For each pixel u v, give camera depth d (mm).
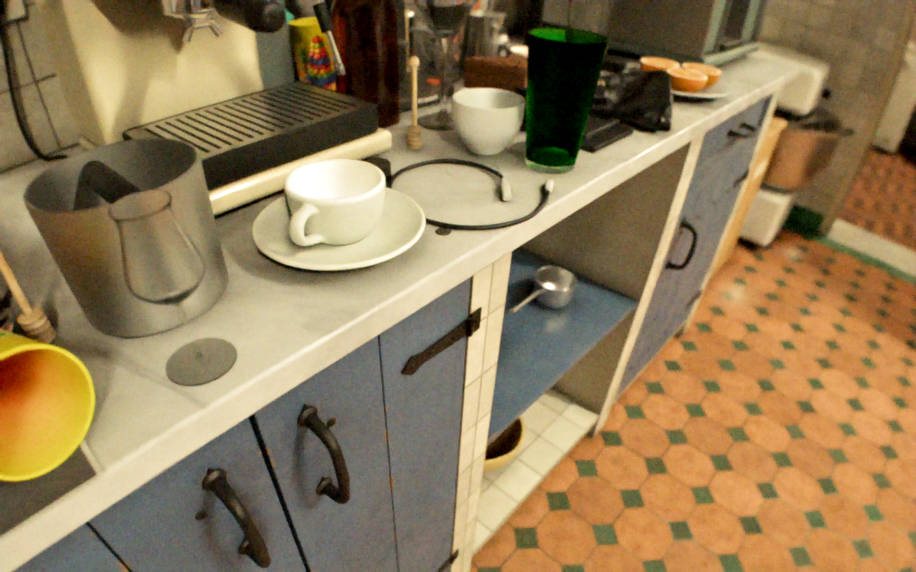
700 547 1219
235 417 356
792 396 1597
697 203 1114
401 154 650
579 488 1342
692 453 1429
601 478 1366
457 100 639
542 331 1049
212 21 489
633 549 1217
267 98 607
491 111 591
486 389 725
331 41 572
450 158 643
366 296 426
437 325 545
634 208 1030
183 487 383
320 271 452
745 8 1104
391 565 779
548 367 971
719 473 1379
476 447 806
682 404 1566
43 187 353
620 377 1353
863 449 1437
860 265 2221
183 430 326
